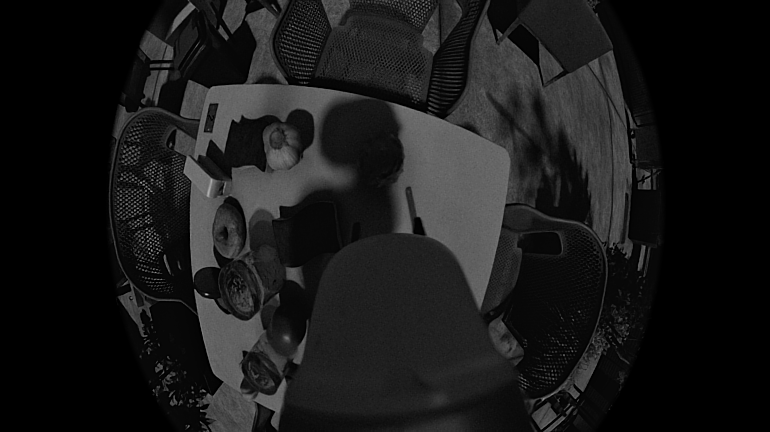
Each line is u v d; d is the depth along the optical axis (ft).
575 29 1.479
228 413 3.335
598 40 1.218
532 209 1.195
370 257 0.190
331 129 0.786
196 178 0.579
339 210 0.812
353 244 0.225
